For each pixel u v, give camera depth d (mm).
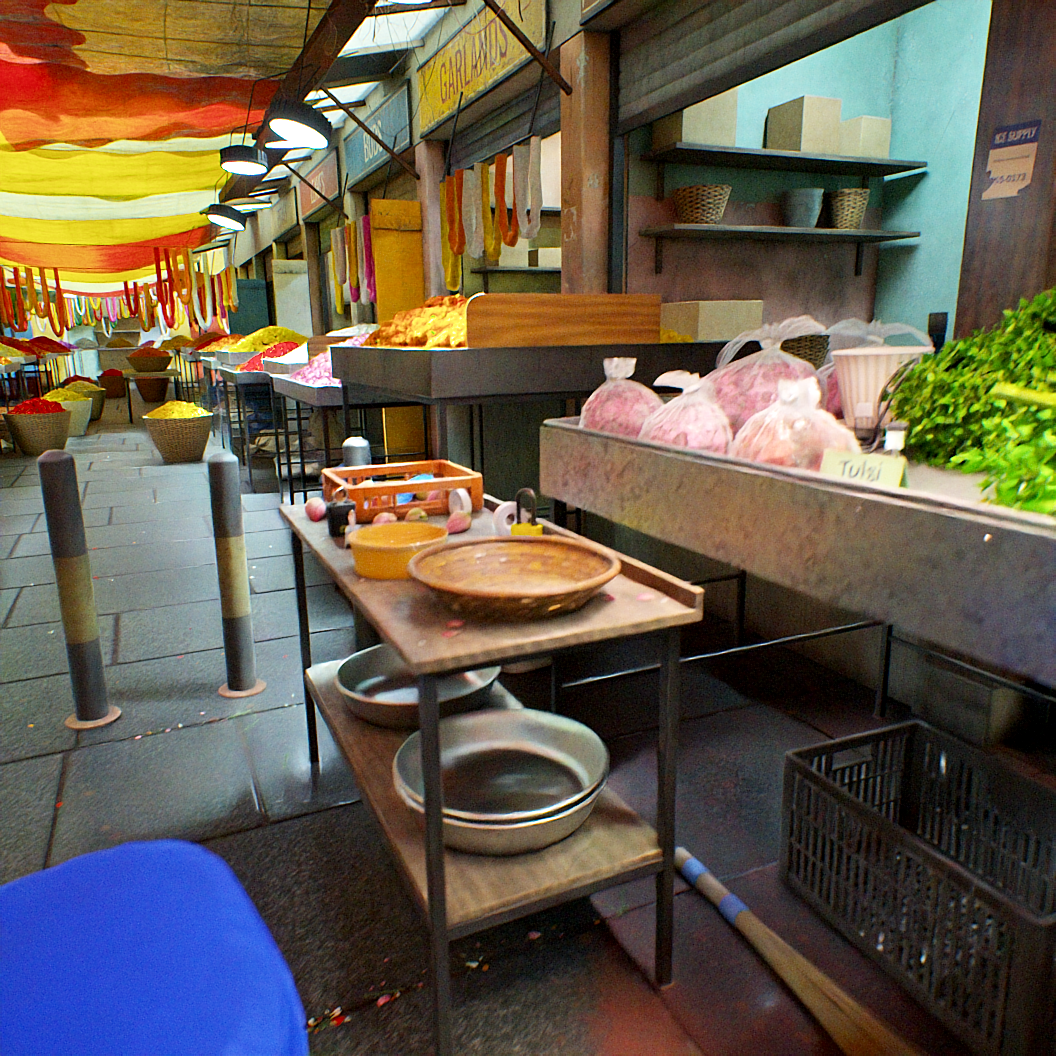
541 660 2811
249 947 812
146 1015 733
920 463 1417
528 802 1504
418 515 1830
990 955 1274
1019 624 850
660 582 1363
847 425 1764
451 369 2287
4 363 8627
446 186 4783
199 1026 719
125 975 778
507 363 2352
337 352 3284
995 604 871
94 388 11731
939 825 1771
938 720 2387
